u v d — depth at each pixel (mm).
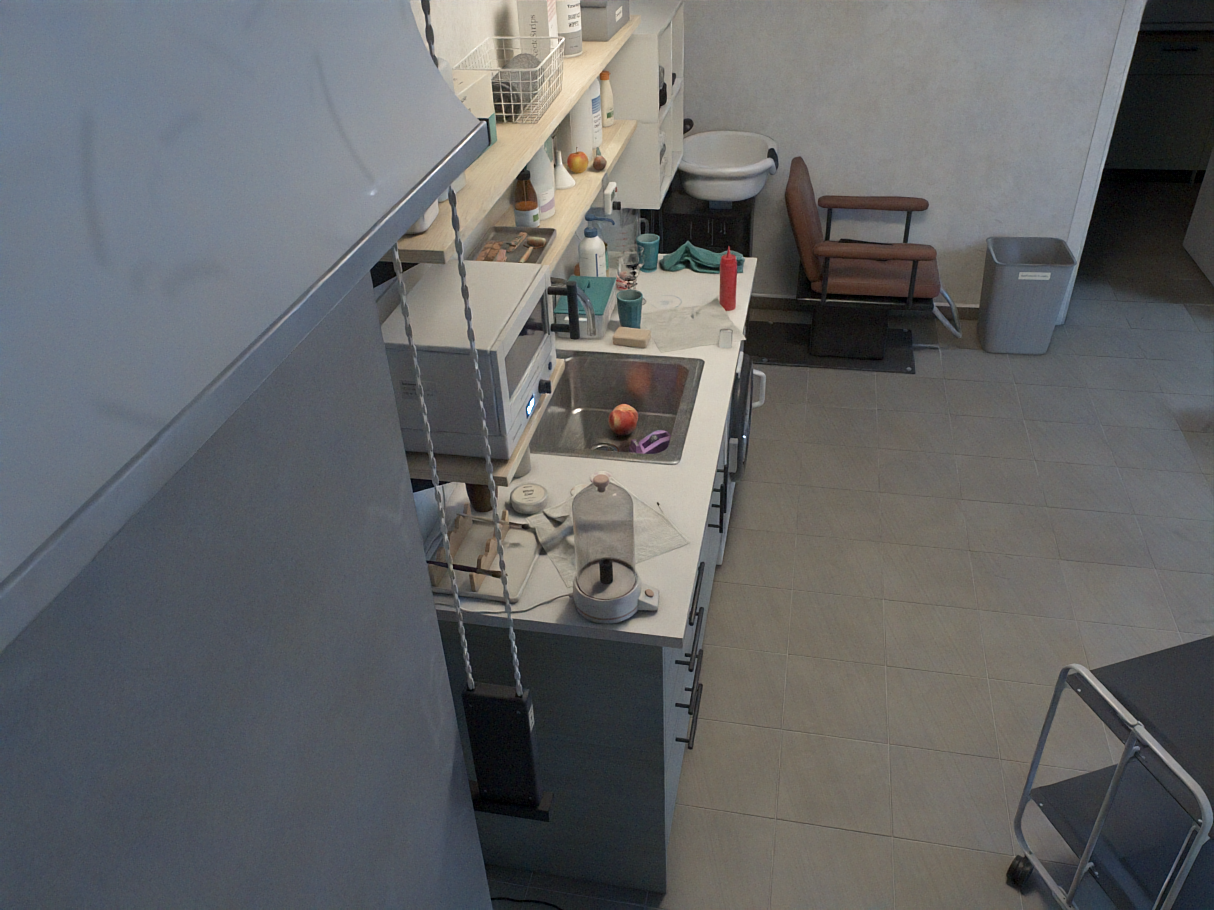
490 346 1733
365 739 1368
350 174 877
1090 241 5600
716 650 3127
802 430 4138
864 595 3306
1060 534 3524
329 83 891
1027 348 4562
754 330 4862
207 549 960
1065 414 4158
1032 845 2530
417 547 1488
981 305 4668
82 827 818
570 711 2135
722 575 3415
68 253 594
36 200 577
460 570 2057
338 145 879
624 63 3198
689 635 2512
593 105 2922
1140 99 5997
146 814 900
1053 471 3833
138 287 636
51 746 775
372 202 881
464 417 1814
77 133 607
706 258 3337
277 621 1104
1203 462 3843
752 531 3605
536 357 1986
